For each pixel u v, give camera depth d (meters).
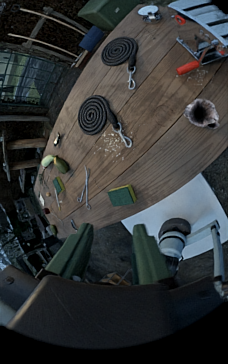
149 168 0.358
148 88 0.313
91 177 0.545
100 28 1.015
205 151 0.227
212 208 0.261
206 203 0.283
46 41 1.066
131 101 0.365
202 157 0.235
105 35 1.080
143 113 0.345
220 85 0.146
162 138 0.316
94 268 2.088
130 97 0.365
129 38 0.280
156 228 0.437
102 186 0.506
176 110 0.270
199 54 0.152
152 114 0.325
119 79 0.376
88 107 0.480
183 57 0.197
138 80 0.329
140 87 0.331
